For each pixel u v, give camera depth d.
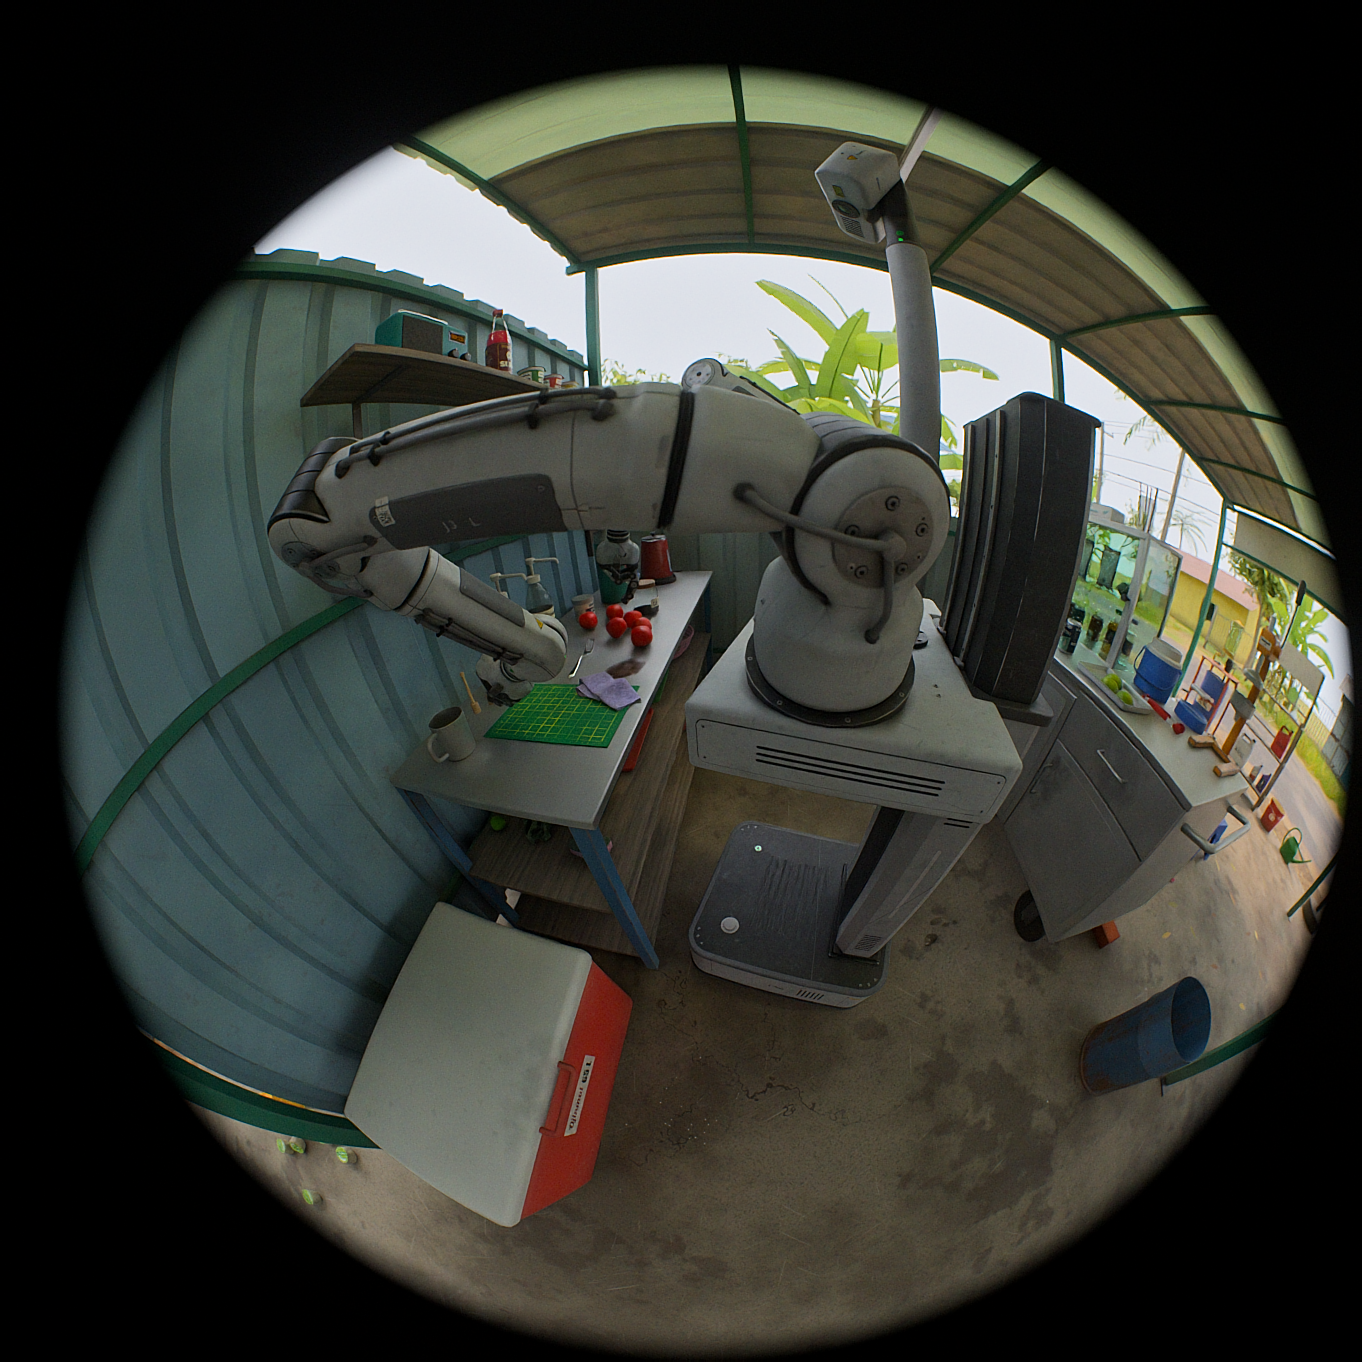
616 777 0.600
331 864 0.468
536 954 0.561
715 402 0.140
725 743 0.337
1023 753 0.334
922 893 0.520
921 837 0.461
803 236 0.642
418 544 0.176
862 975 0.697
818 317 2.478
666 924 1.100
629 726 0.698
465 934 0.573
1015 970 0.744
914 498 0.153
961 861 1.172
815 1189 0.336
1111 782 0.540
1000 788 0.248
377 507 0.137
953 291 0.665
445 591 0.299
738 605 1.990
